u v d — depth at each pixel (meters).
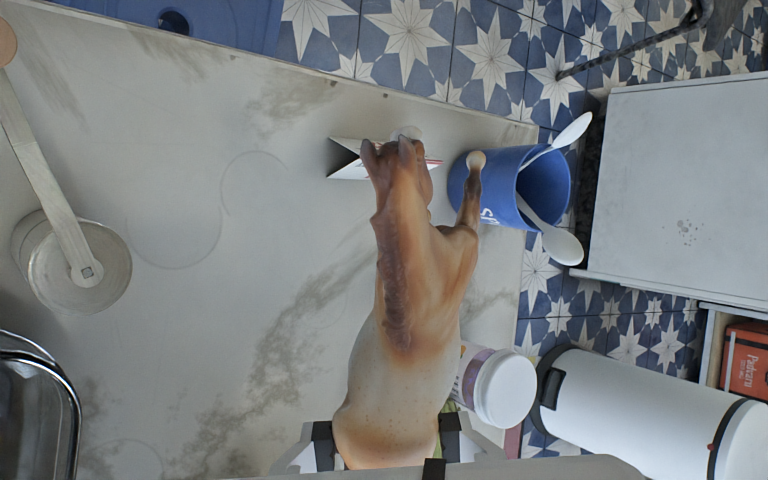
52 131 0.394
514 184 0.533
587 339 2.085
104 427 0.436
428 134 0.589
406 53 1.474
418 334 0.237
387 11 1.426
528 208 0.581
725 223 1.564
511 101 1.720
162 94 0.434
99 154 0.413
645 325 2.308
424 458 0.265
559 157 0.572
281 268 0.508
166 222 0.446
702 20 1.394
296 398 0.532
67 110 0.398
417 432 0.257
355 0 1.370
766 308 1.479
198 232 0.461
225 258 0.477
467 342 0.609
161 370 0.456
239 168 0.475
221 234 0.472
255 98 0.477
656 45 2.136
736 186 1.545
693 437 1.548
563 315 1.987
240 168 0.476
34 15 0.381
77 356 0.419
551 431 1.957
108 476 0.441
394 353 0.246
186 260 0.458
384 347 0.249
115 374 0.436
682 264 1.652
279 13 0.788
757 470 1.569
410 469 0.238
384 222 0.195
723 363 2.499
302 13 1.294
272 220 0.498
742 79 1.544
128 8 0.678
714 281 1.582
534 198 0.612
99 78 0.408
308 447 0.269
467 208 0.280
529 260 1.850
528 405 0.576
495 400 0.546
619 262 1.805
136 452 0.452
